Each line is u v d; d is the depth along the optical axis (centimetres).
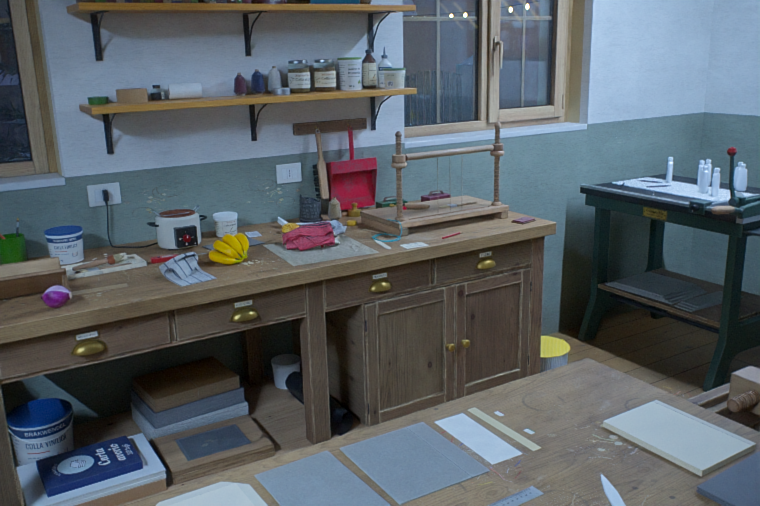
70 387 296.6
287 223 305.5
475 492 128.6
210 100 278.5
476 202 325.7
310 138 327.7
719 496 123.7
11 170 282.0
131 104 267.6
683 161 463.4
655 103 438.6
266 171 320.2
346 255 269.4
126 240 295.6
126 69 281.8
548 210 412.2
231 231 301.1
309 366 268.7
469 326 305.1
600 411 155.7
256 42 305.7
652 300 389.2
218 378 293.0
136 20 279.9
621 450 140.6
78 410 300.3
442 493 128.6
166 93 291.4
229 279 245.2
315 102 325.2
